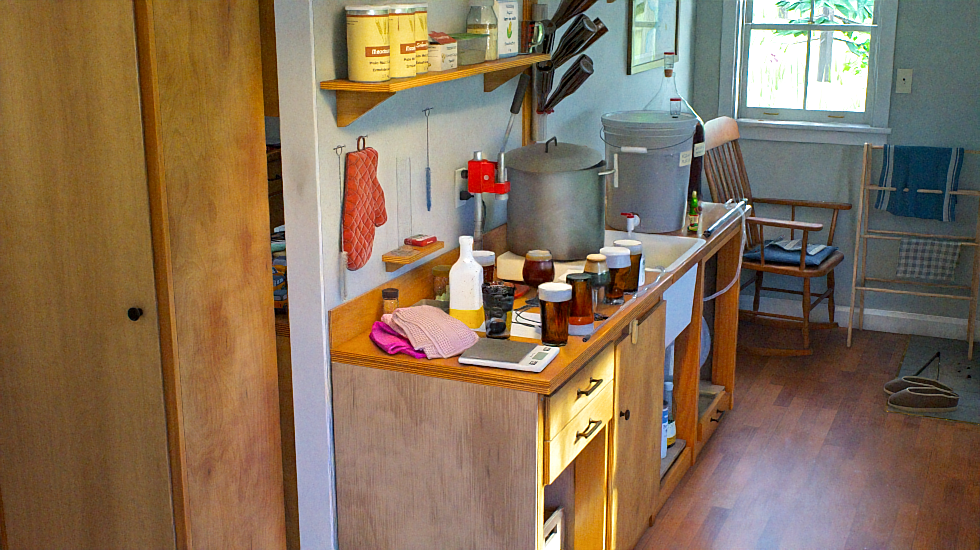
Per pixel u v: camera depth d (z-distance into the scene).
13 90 2.647
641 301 3.405
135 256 2.616
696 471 4.327
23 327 2.809
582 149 3.529
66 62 2.566
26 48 2.603
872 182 5.818
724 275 4.795
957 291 5.775
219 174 2.741
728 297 4.810
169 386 2.680
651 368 3.623
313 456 3.067
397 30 2.863
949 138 5.626
